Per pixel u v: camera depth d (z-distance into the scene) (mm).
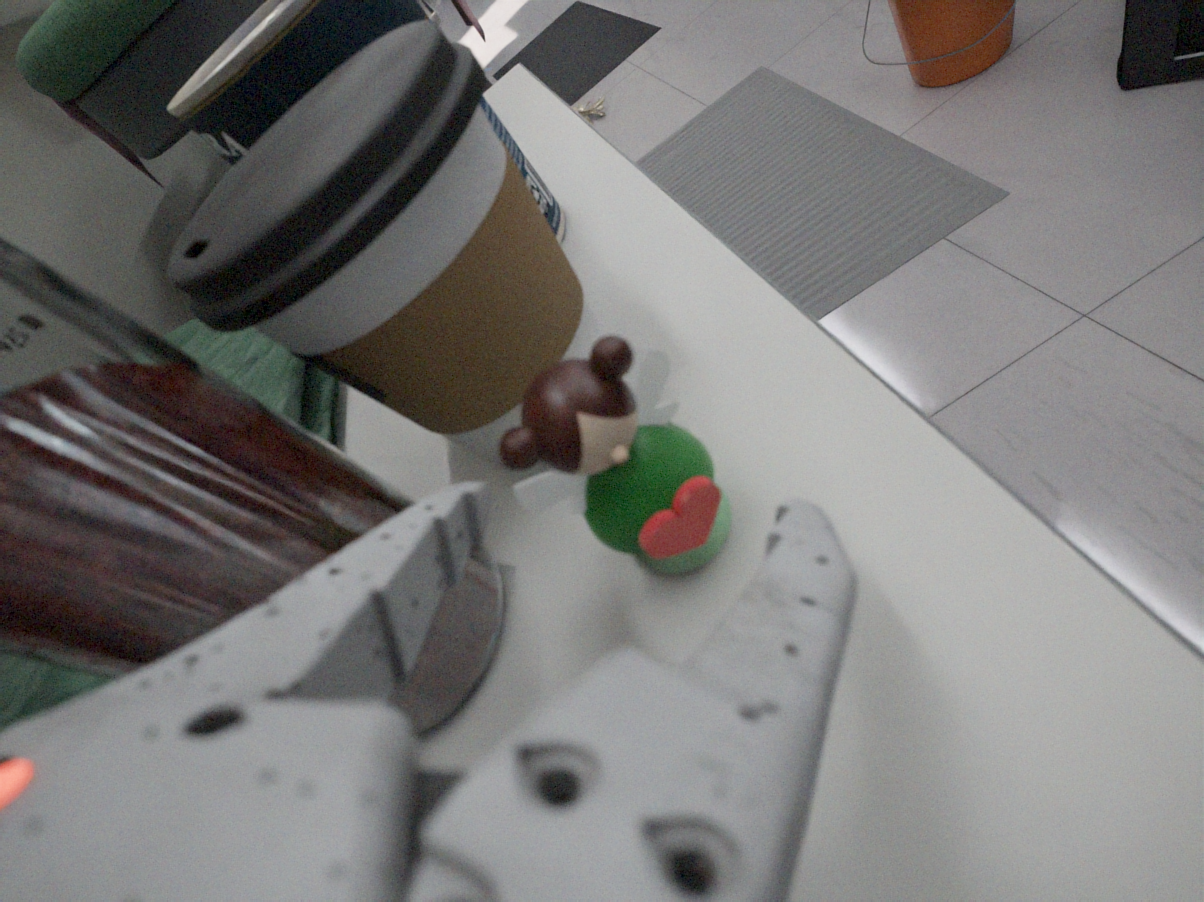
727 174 1539
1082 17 1214
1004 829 96
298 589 83
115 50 390
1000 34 1224
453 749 155
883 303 1098
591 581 161
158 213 1031
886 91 1401
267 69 178
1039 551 113
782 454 151
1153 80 1038
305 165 122
